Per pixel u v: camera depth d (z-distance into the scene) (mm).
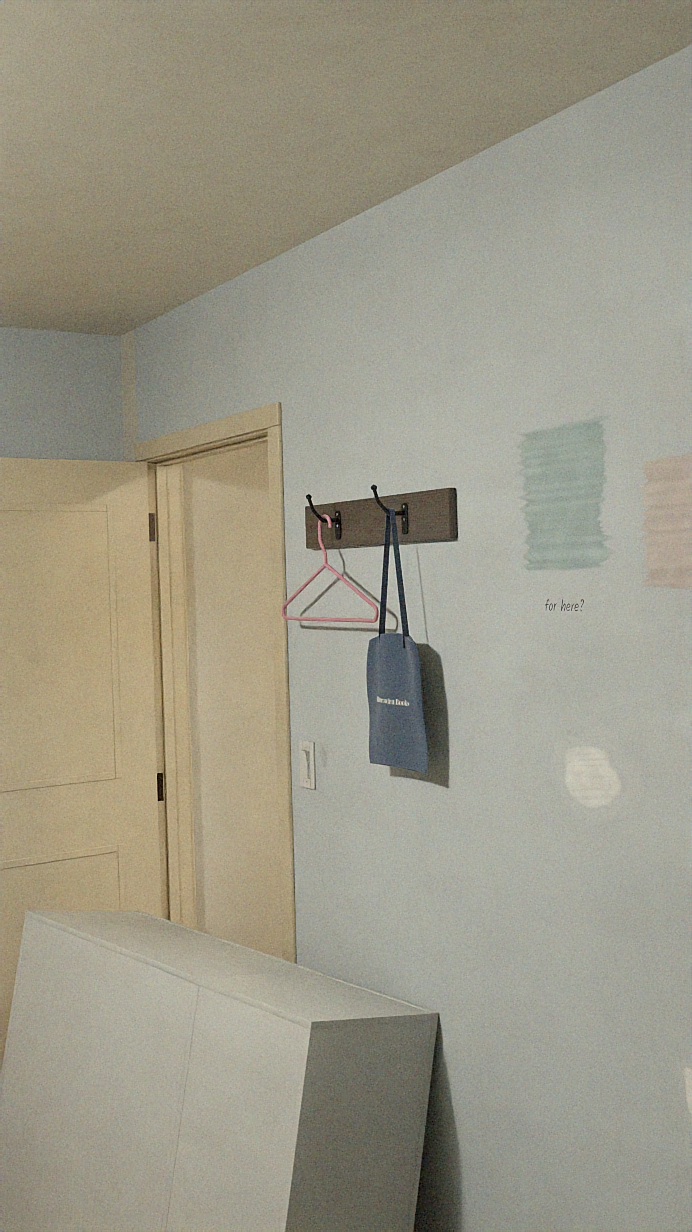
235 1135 2413
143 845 3764
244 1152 2385
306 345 2896
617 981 2075
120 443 3928
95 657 3671
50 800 3601
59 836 3617
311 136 2197
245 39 1797
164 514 3818
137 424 3825
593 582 2086
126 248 2898
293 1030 2339
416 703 2441
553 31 1797
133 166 2330
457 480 2406
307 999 2500
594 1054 2132
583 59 1898
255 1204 2338
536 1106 2274
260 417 3084
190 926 3897
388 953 2693
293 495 2980
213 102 2030
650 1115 2020
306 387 2904
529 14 1741
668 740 1952
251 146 2240
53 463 3591
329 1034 2334
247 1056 2425
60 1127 2876
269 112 2079
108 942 2853
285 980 2669
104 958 2856
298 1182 2286
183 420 3523
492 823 2354
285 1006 2407
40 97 1990
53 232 2751
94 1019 2845
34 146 2211
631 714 2021
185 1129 2531
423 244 2473
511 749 2295
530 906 2266
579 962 2155
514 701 2282
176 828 3855
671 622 1937
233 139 2202
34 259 2974
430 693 2515
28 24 1731
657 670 1967
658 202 1925
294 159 2315
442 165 2371
